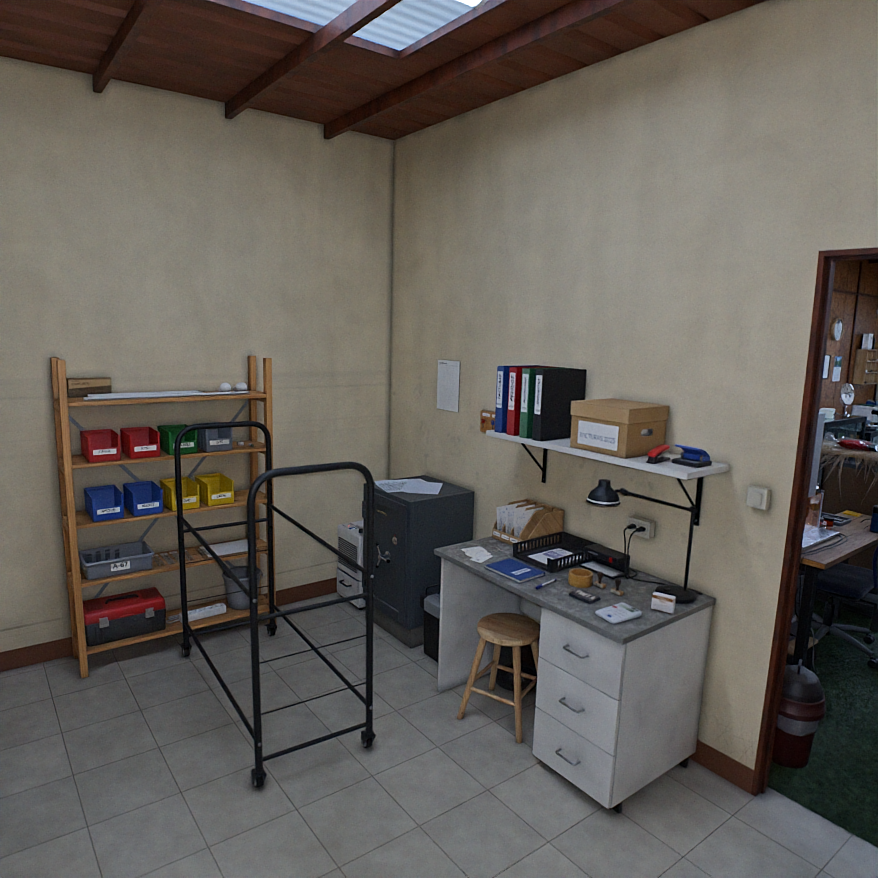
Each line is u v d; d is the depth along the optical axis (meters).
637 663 2.306
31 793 2.381
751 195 2.327
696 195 2.501
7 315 3.014
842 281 8.451
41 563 3.258
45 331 3.120
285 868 2.100
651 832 2.299
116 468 3.414
